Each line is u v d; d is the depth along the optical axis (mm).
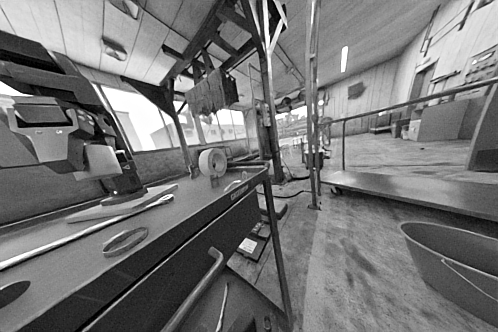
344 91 8331
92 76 3843
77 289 127
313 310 724
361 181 1589
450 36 4203
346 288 791
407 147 3433
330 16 3509
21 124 178
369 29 4468
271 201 438
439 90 4154
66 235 278
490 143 1838
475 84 893
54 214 381
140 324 159
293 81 6607
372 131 7507
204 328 594
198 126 6184
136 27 2864
